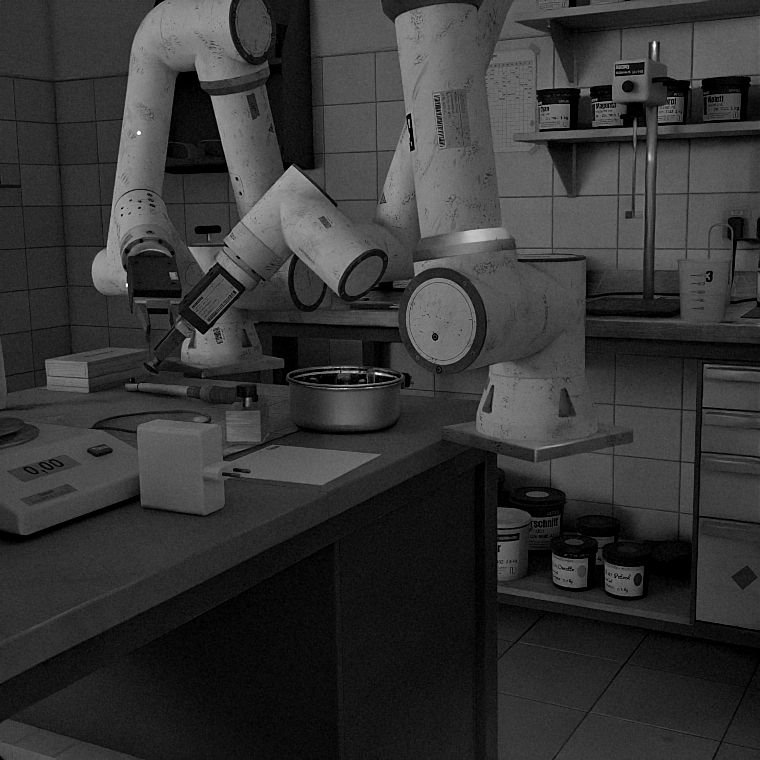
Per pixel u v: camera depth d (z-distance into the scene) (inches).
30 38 157.56
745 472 94.37
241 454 51.23
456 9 45.00
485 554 62.42
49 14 160.37
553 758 90.77
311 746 50.69
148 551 37.09
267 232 54.13
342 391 54.40
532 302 47.21
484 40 51.03
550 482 132.90
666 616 103.50
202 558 37.16
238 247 54.27
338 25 137.46
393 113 135.55
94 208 161.84
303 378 59.10
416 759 57.28
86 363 68.61
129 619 35.69
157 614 36.93
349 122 138.76
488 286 45.26
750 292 117.25
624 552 107.46
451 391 137.54
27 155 158.35
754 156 115.70
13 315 157.91
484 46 51.21
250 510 41.82
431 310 46.00
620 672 106.80
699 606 99.56
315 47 139.55
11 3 154.15
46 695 32.63
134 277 59.03
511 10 126.23
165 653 54.33
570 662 109.29
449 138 45.23
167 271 60.14
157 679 54.87
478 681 63.92
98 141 159.48
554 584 111.26
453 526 59.58
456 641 60.93
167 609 37.38
